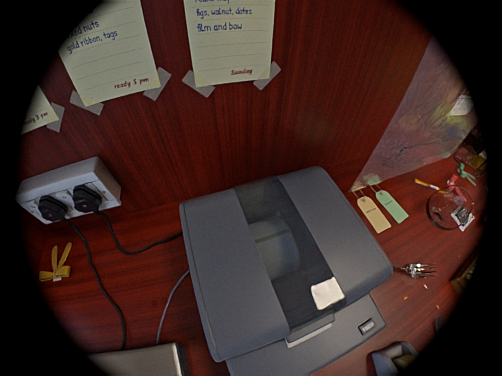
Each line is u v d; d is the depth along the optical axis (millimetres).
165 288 286
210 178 376
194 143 301
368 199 408
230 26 187
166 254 323
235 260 177
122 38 159
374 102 350
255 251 183
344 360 220
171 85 220
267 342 138
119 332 234
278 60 237
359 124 390
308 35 218
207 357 226
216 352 128
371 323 185
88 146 235
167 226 359
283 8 185
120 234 342
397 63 285
